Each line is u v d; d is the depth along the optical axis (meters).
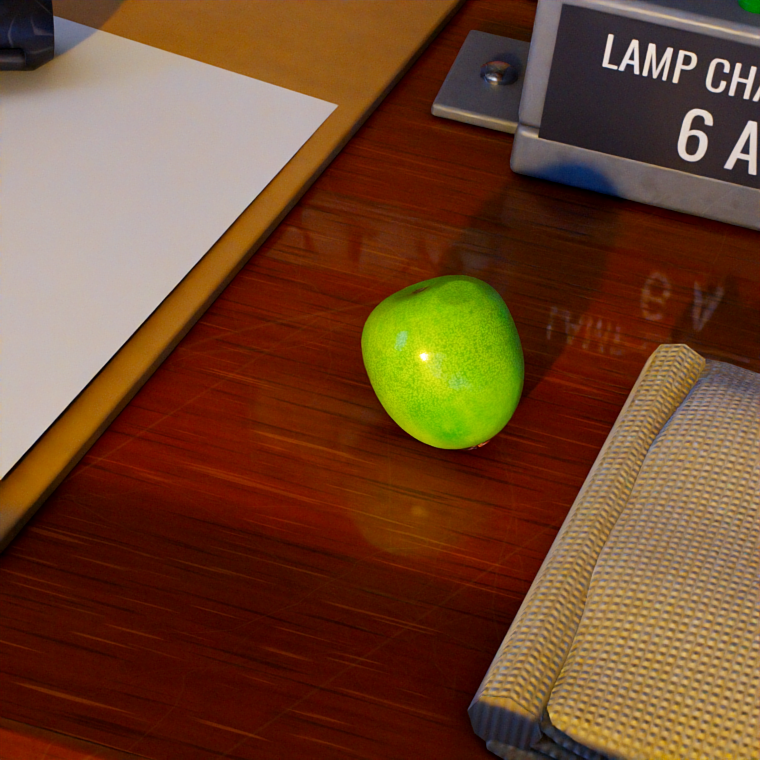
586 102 0.392
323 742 0.288
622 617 0.296
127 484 0.325
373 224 0.389
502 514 0.329
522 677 0.286
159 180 0.385
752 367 0.367
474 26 0.454
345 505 0.327
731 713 0.282
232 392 0.346
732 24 0.376
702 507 0.315
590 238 0.394
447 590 0.314
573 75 0.389
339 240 0.384
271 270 0.374
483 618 0.310
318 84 0.420
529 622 0.296
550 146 0.401
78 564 0.310
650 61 0.383
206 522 0.320
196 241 0.370
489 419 0.329
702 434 0.328
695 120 0.388
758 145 0.388
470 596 0.314
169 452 0.332
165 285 0.358
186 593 0.307
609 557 0.307
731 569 0.302
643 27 0.379
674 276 0.387
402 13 0.447
